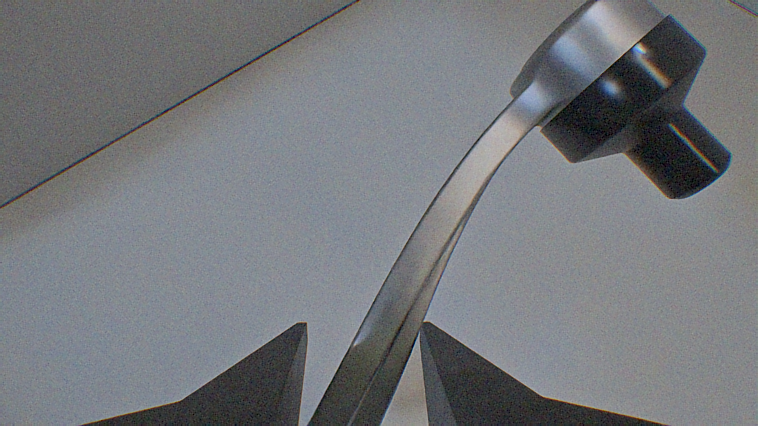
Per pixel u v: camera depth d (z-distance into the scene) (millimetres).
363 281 311
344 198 340
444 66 405
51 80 291
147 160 347
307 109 376
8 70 271
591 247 331
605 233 337
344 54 406
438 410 96
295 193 340
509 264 322
